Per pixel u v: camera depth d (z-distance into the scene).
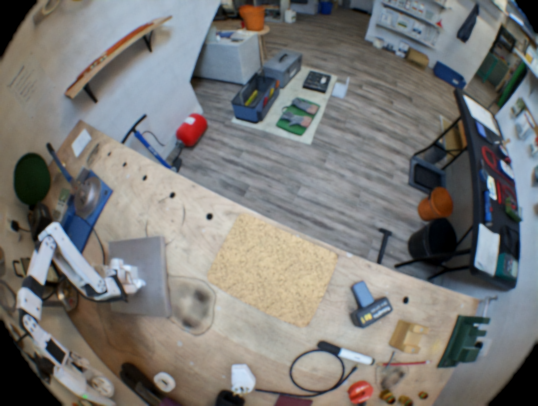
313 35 2.395
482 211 0.474
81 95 0.617
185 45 1.121
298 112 1.603
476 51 1.350
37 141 0.444
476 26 1.014
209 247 0.384
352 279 0.347
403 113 1.654
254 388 0.255
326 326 0.311
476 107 0.725
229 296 0.343
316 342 0.298
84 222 0.396
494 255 0.384
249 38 1.441
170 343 0.293
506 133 0.618
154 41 0.874
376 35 2.254
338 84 1.824
